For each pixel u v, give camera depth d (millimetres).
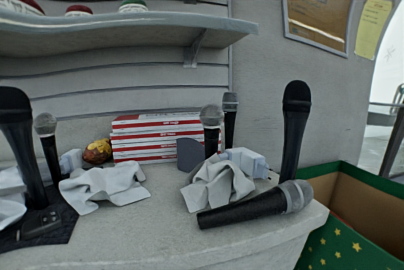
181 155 421
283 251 288
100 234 212
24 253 160
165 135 459
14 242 170
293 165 288
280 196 239
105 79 499
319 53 689
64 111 487
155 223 244
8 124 182
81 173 329
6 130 185
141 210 273
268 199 238
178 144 420
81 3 405
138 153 453
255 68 633
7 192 186
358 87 825
